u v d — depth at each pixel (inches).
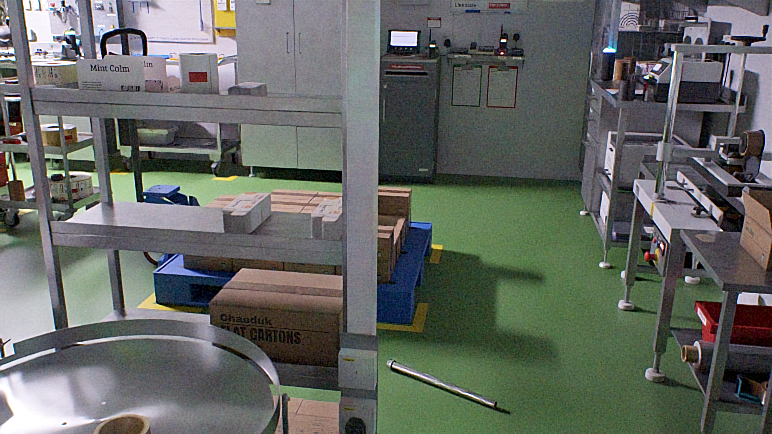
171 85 69.16
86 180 166.02
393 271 126.72
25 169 219.42
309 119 60.09
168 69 229.26
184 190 198.75
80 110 63.26
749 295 126.83
